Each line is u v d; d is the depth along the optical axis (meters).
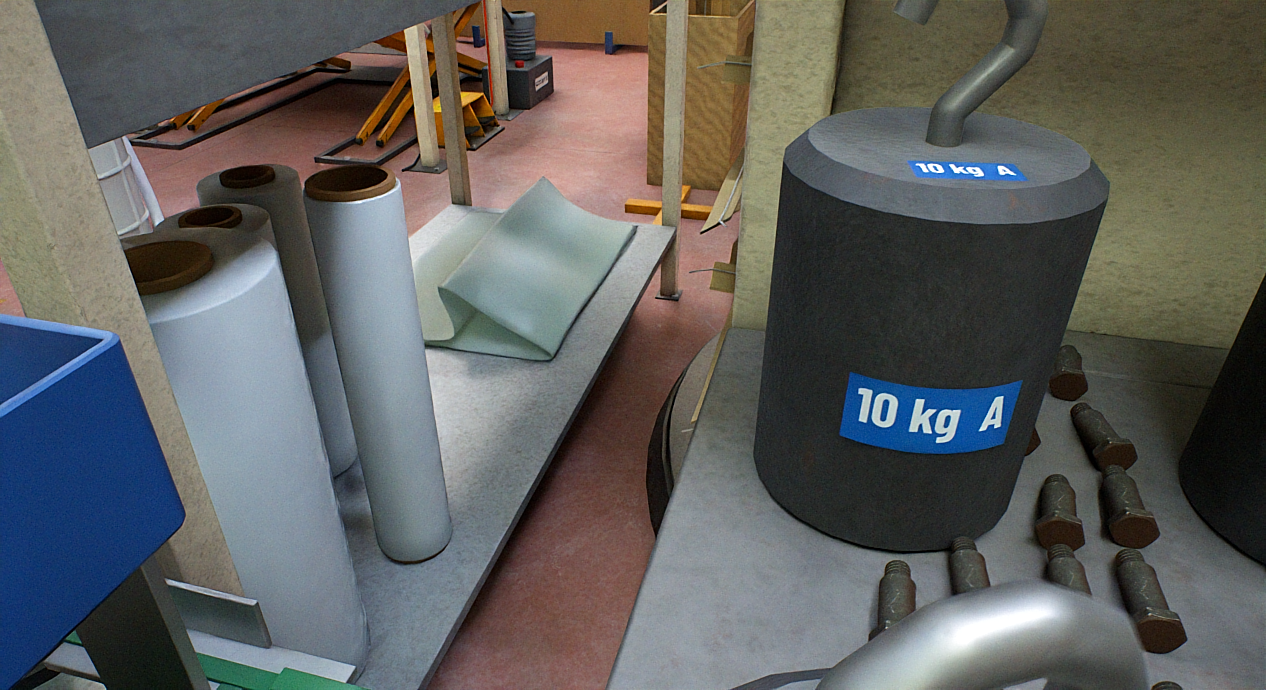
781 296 0.308
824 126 0.305
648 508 1.448
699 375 1.672
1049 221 0.249
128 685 0.398
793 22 0.383
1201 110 0.395
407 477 0.987
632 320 2.021
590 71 4.269
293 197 1.004
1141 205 0.424
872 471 0.303
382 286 0.857
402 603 1.009
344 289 0.851
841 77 0.431
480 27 4.831
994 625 0.081
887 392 0.284
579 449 1.590
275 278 0.686
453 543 1.096
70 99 0.421
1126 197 0.424
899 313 0.269
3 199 0.399
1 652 0.207
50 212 0.403
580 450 1.587
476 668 1.165
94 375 0.222
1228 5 0.372
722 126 2.656
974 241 0.250
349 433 1.206
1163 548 0.323
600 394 1.749
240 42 0.531
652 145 2.752
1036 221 0.248
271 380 0.690
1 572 0.204
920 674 0.081
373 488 1.002
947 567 0.315
